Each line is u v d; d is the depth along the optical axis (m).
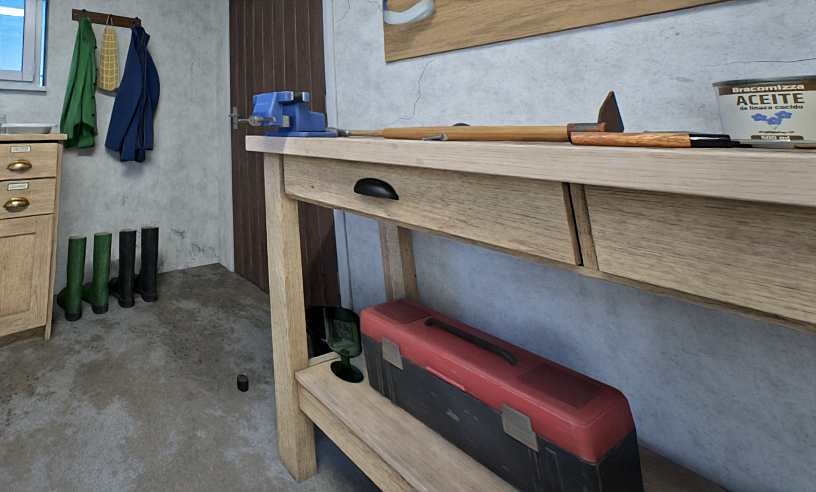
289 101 0.950
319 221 1.713
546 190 0.585
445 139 0.710
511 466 0.754
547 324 1.040
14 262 1.563
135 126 2.136
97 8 2.295
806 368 0.751
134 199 2.265
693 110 0.858
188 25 2.576
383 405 0.931
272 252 1.101
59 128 2.116
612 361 0.946
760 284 0.443
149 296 1.912
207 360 1.459
